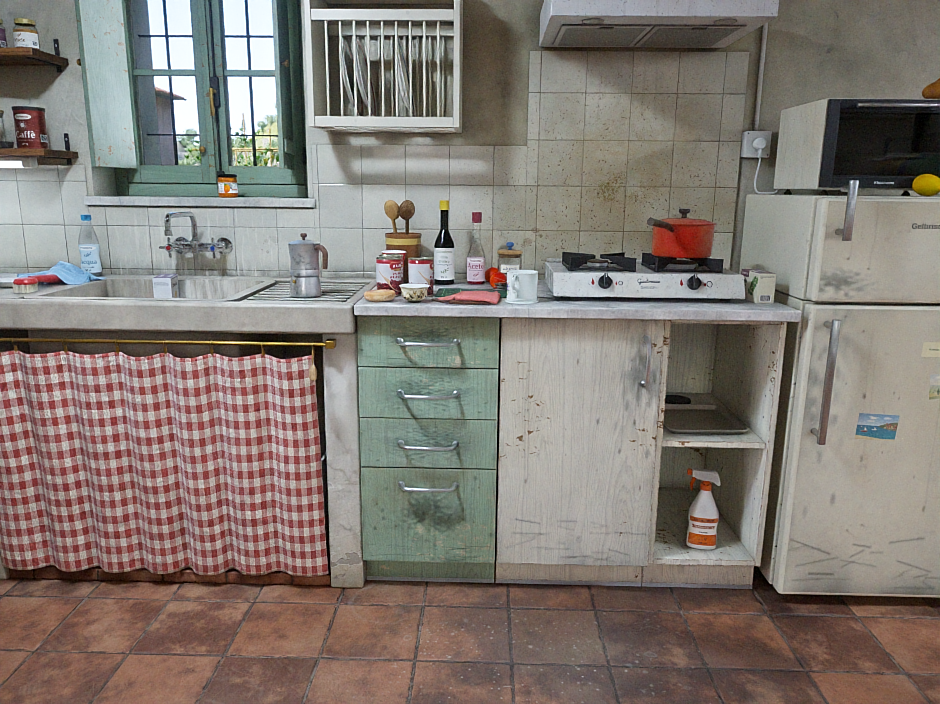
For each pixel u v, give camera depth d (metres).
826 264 1.894
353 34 2.152
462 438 2.067
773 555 2.153
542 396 2.032
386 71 2.398
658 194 2.451
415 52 2.383
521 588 2.207
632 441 2.055
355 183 2.472
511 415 2.047
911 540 2.060
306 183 2.635
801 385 1.977
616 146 2.420
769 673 1.829
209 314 1.971
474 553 2.146
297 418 2.026
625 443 2.056
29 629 1.981
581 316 1.943
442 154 2.442
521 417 2.048
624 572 2.218
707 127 2.399
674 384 2.579
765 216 2.249
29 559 2.182
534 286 1.999
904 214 1.860
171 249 2.428
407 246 2.362
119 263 2.557
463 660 1.871
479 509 2.114
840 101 1.960
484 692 1.751
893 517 2.046
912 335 1.929
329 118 2.200
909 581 2.089
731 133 2.401
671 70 2.362
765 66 2.361
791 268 2.051
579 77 2.375
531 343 1.999
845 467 2.017
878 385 1.962
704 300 2.091
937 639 1.975
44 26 2.397
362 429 2.069
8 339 2.016
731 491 2.361
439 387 2.035
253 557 2.154
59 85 2.437
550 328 1.988
